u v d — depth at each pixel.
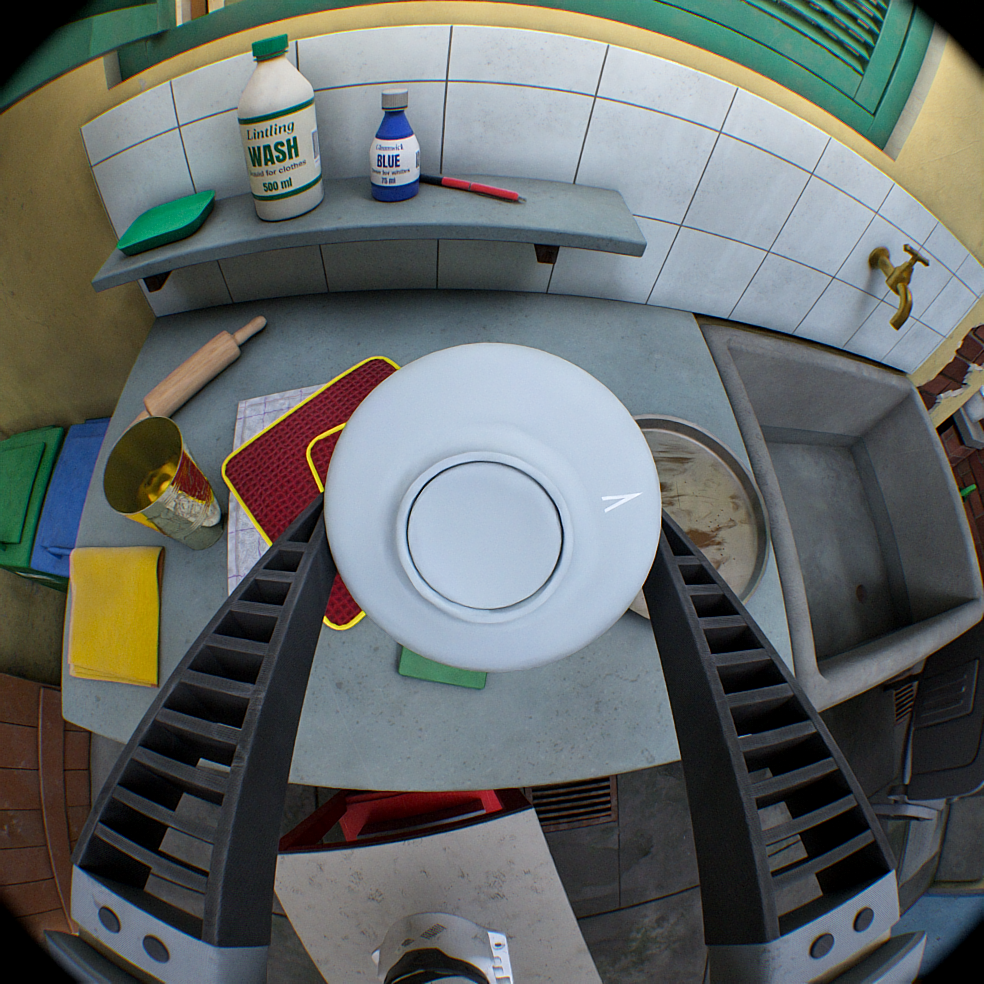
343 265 0.512
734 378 0.567
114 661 0.315
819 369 0.644
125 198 0.315
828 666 0.445
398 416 0.080
